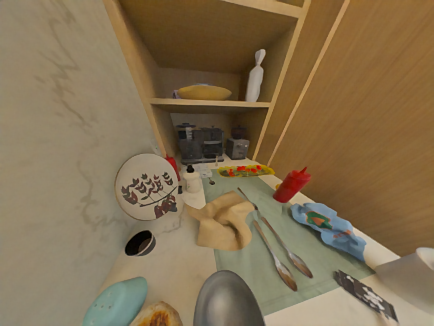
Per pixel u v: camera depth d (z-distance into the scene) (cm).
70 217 14.3
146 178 27.2
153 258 20.6
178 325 12.7
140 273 18.6
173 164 40.4
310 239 23.9
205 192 40.1
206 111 69.0
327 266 19.4
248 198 36.9
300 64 36.8
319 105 35.2
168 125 69.9
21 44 11.9
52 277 12.0
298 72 37.7
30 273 10.6
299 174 27.4
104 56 24.0
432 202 21.6
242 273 18.5
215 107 51.2
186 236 24.6
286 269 18.8
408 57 21.0
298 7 32.0
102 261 17.9
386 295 16.2
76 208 15.1
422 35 19.5
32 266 10.7
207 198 36.9
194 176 34.0
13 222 10.0
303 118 40.5
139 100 38.3
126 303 12.9
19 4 12.1
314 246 22.6
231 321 13.3
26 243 10.6
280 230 25.9
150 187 27.5
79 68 18.0
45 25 14.2
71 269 13.7
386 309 14.6
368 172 28.5
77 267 14.4
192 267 19.3
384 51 23.1
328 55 31.0
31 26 12.8
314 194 42.3
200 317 11.9
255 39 42.1
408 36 20.6
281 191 32.7
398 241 26.3
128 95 31.7
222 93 47.5
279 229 26.2
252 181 47.6
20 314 9.8
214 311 13.9
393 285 16.5
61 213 13.4
